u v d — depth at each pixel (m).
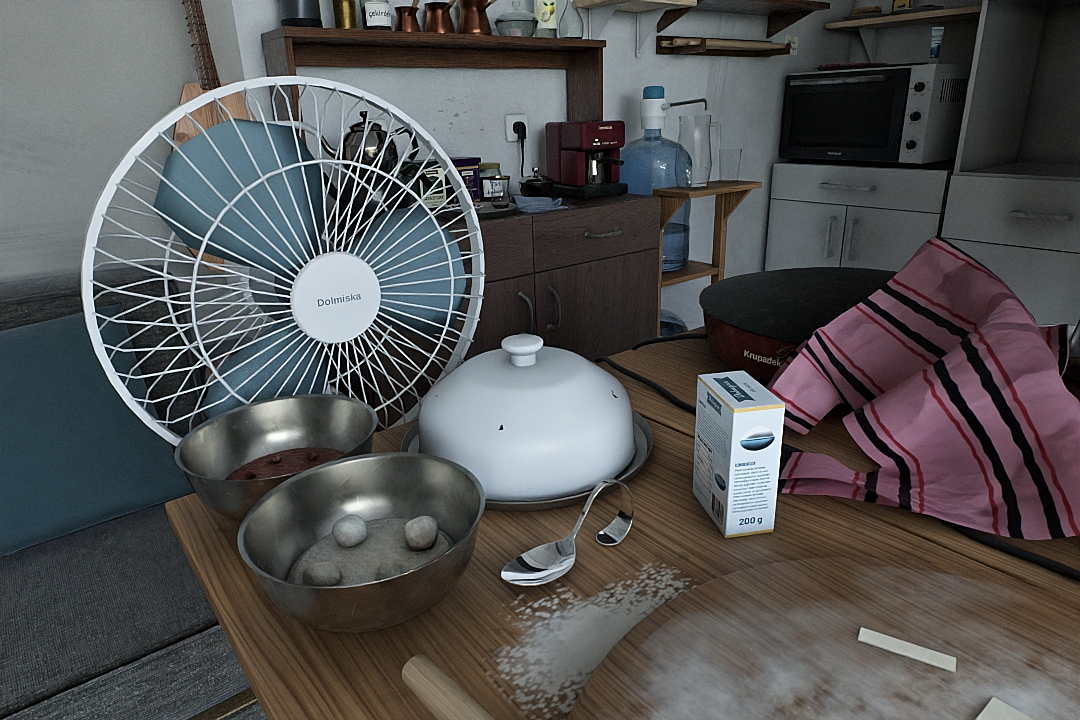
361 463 0.528
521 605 0.467
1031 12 2.441
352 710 0.390
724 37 2.603
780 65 2.853
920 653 0.389
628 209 1.946
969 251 2.415
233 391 0.631
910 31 2.922
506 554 0.521
